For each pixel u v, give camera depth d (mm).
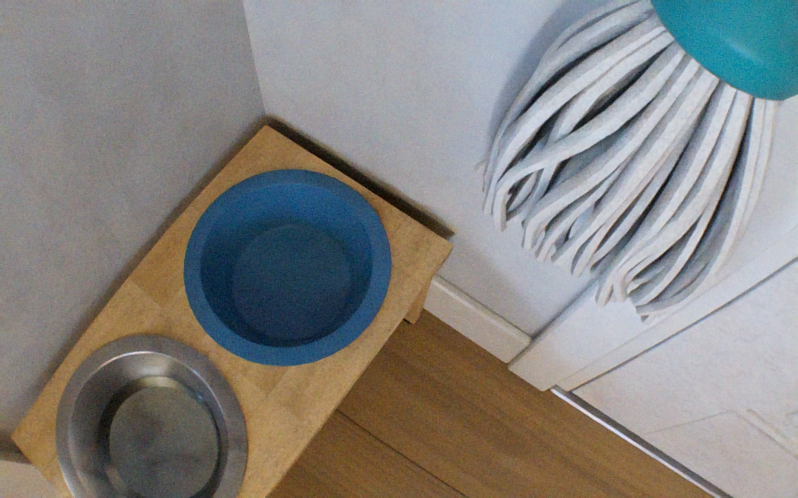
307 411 479
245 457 456
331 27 418
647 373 550
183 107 479
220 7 435
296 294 577
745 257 308
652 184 223
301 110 560
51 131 346
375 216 551
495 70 354
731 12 139
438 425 714
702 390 503
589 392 688
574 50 221
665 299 302
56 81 323
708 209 221
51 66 311
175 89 453
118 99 395
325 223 589
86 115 372
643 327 451
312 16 420
